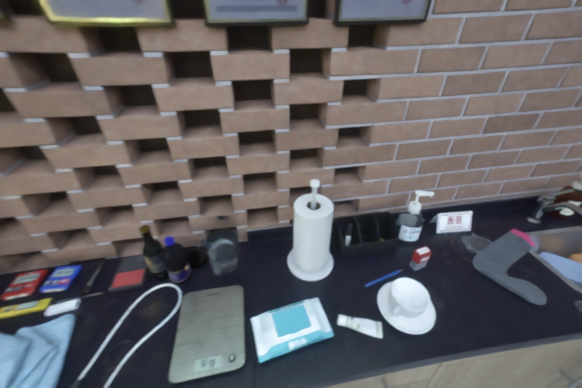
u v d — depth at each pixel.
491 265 0.888
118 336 0.706
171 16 0.569
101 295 0.799
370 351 0.676
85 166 0.729
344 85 0.828
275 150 0.831
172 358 0.647
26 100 0.624
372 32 0.760
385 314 0.735
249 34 0.708
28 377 0.617
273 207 1.038
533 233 1.009
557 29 0.757
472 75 0.785
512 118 0.896
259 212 1.013
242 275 0.856
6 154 0.721
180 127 0.729
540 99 0.873
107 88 0.656
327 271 0.860
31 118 0.647
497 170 1.014
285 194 0.899
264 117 0.742
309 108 0.848
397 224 0.974
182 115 0.765
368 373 0.650
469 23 0.704
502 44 0.755
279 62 0.672
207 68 0.735
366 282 0.837
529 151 0.991
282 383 0.621
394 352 0.675
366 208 1.000
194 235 0.924
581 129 0.974
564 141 0.992
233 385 0.618
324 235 0.775
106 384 0.618
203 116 0.803
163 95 0.666
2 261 0.849
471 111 0.851
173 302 0.781
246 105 0.760
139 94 0.740
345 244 0.907
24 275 0.838
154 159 0.785
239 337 0.685
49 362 0.646
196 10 0.661
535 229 1.030
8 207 0.754
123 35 0.663
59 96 0.629
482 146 0.938
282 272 0.866
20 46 0.571
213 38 0.620
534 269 0.883
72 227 0.823
